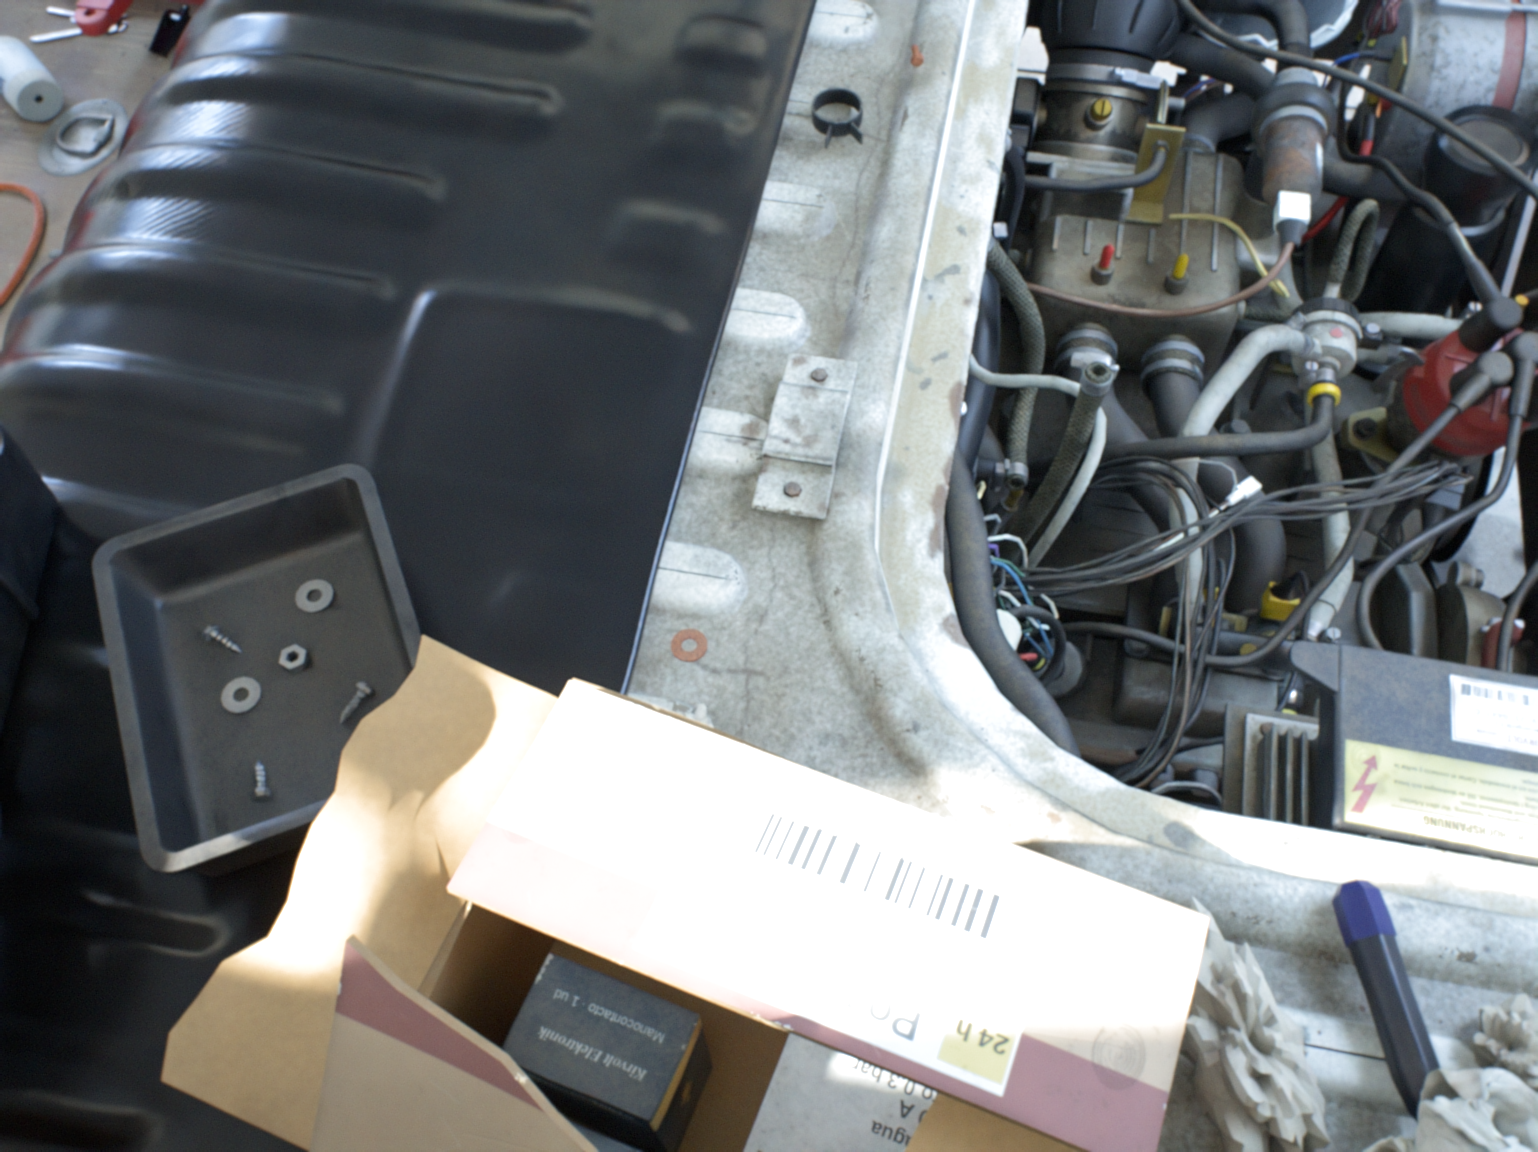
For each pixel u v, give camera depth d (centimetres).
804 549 63.9
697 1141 49.7
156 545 57.9
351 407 66.3
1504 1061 49.5
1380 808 59.6
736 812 43.6
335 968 41.4
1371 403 104.1
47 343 68.9
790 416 65.4
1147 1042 39.5
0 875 54.3
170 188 73.4
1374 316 96.2
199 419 65.3
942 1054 39.0
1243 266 98.4
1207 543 76.5
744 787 44.1
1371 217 90.7
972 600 66.3
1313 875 57.3
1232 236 99.2
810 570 63.3
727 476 66.0
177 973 52.8
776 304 70.4
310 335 68.6
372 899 42.5
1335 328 89.8
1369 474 99.9
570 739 45.1
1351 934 52.3
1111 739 97.8
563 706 45.8
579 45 79.2
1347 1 106.2
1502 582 159.0
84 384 66.0
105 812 56.1
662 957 40.7
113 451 64.8
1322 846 58.0
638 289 69.3
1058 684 98.4
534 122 75.6
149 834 50.9
